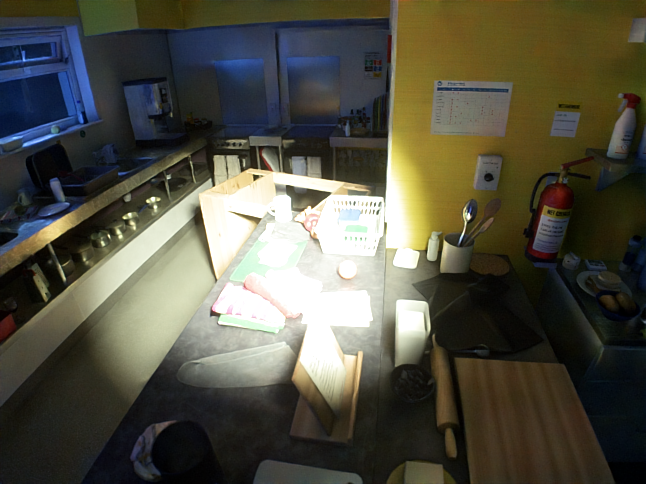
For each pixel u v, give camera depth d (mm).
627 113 1143
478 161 1416
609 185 1324
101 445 1686
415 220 1615
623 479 1451
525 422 854
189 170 4185
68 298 2263
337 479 677
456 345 1138
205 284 2957
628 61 1166
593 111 1272
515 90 1290
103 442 1702
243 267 1391
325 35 3689
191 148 3574
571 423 838
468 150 1428
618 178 1263
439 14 1213
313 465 720
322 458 734
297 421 800
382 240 1561
